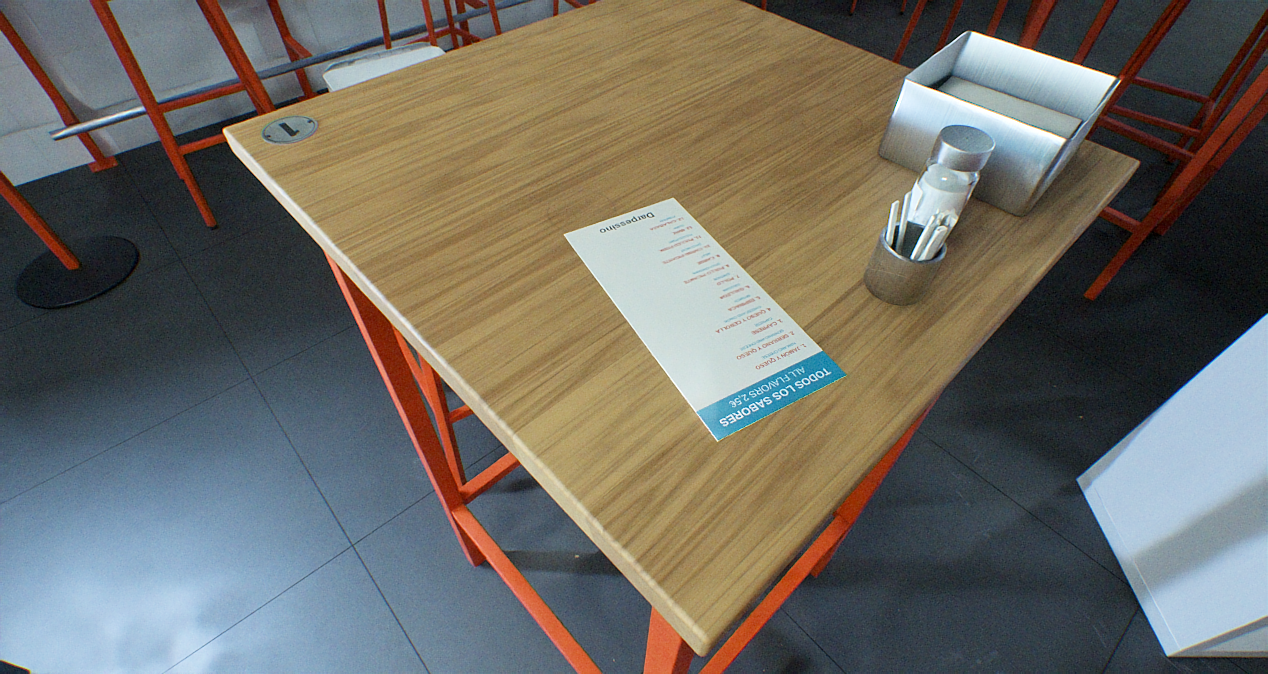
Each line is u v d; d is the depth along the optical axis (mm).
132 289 1857
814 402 388
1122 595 1340
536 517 1419
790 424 377
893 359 413
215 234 2031
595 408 381
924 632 1279
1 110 2036
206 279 1894
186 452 1504
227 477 1463
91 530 1370
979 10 3448
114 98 2215
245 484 1453
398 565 1339
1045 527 1438
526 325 424
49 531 1366
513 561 1351
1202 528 1187
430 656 1223
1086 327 1865
